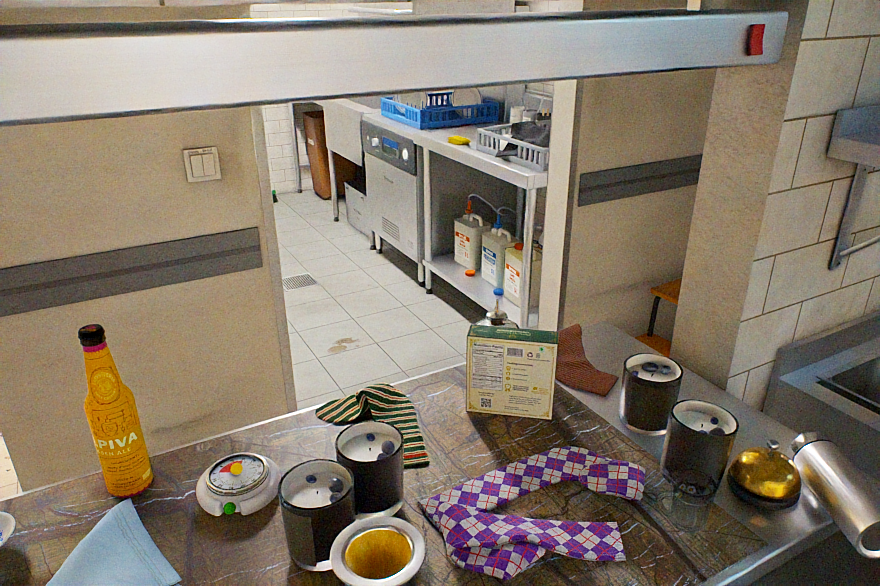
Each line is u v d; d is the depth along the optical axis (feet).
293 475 2.423
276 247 6.184
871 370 3.777
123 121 5.174
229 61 1.661
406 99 12.342
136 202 5.443
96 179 5.234
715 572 2.365
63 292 5.409
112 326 5.723
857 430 3.254
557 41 2.113
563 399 3.358
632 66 2.302
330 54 1.777
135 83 1.578
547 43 2.098
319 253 14.046
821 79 2.889
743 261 3.199
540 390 3.130
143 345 5.919
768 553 2.455
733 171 3.141
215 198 5.744
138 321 5.817
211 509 2.595
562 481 2.801
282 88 1.749
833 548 3.513
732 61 2.533
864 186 3.382
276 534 2.534
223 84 1.674
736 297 3.279
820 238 3.363
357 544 2.135
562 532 2.500
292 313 11.466
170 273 5.777
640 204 8.366
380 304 11.782
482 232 11.270
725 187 3.199
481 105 11.886
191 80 1.635
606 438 3.067
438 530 2.548
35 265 5.233
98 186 5.260
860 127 3.090
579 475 2.785
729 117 3.098
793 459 2.791
